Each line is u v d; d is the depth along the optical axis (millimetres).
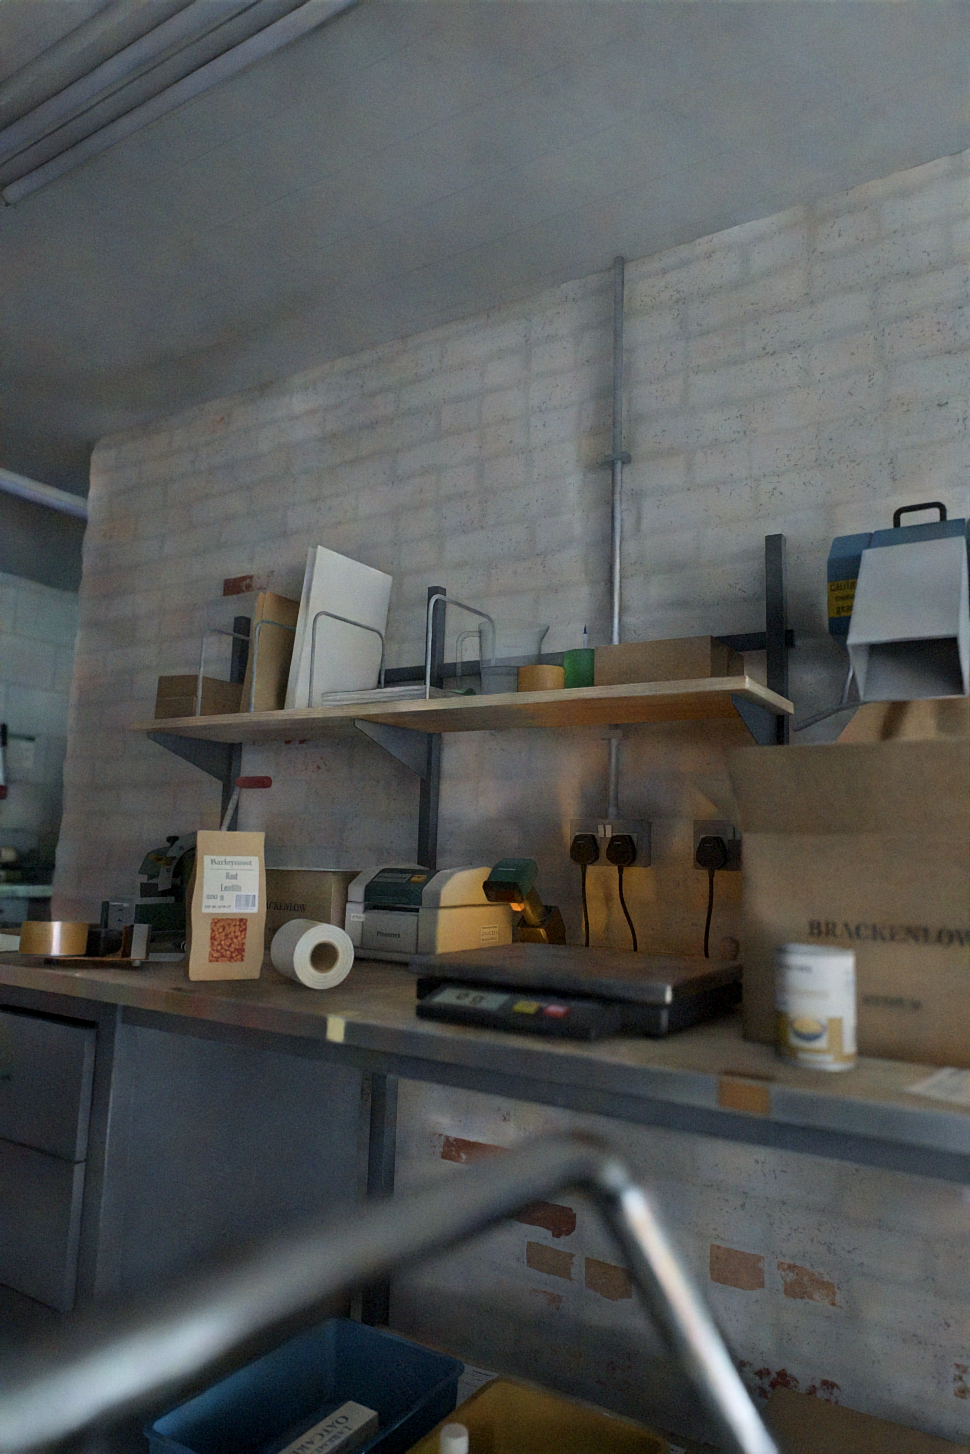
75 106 1449
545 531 1925
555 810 1831
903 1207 1420
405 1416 1298
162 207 1783
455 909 1602
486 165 1648
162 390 2506
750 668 1660
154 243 1891
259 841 1425
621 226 1797
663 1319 484
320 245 1881
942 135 1549
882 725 1406
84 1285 1313
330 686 1897
